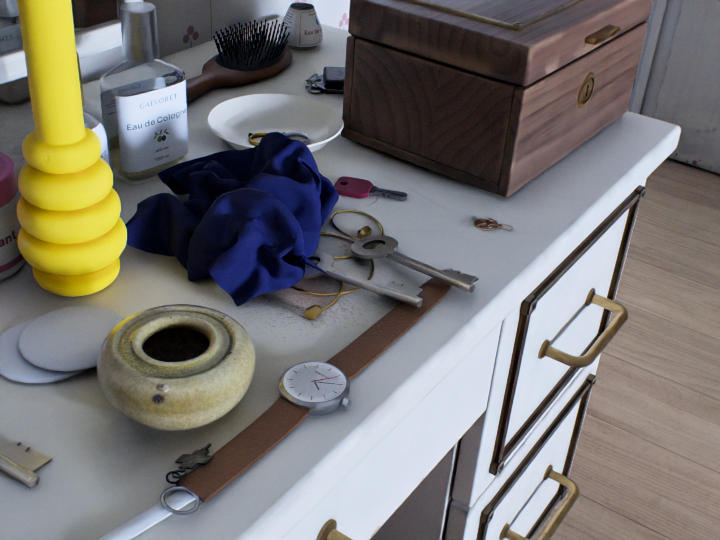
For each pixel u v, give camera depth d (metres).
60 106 0.466
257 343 0.497
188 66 0.840
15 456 0.411
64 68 0.458
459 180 0.670
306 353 0.492
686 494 1.462
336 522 0.491
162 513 0.390
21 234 0.508
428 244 0.598
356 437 0.443
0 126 0.669
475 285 0.560
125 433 0.432
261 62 0.814
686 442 1.566
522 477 0.831
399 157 0.694
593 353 0.721
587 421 1.595
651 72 2.515
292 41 0.886
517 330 0.651
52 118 0.469
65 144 0.478
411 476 0.573
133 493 0.401
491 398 0.659
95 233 0.497
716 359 1.773
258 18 0.976
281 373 0.477
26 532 0.379
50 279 0.511
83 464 0.413
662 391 1.679
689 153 2.495
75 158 0.477
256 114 0.728
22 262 0.541
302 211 0.554
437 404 0.566
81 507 0.392
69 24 0.451
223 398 0.418
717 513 1.432
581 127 0.723
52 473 0.408
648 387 1.686
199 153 0.689
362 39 0.675
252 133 0.716
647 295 1.950
